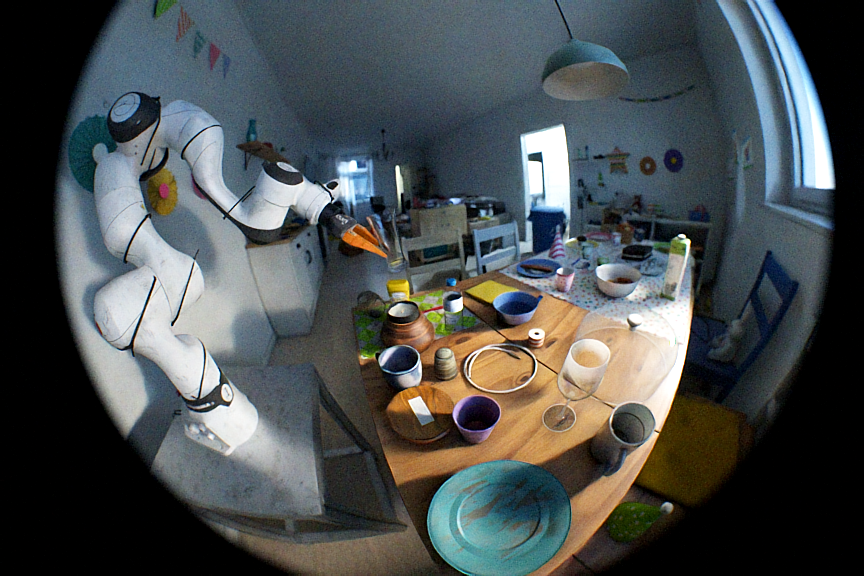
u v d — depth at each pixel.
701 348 0.287
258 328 1.031
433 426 0.232
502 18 1.350
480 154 4.849
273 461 0.101
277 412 0.218
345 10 1.053
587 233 1.405
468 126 5.104
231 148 0.981
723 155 0.731
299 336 1.372
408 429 0.224
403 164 7.735
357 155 6.953
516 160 3.841
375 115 3.915
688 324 0.264
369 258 3.656
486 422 0.247
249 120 1.122
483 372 0.394
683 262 0.367
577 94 0.754
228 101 0.823
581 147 2.548
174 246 0.392
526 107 3.340
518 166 3.820
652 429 0.077
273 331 1.263
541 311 0.604
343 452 0.415
